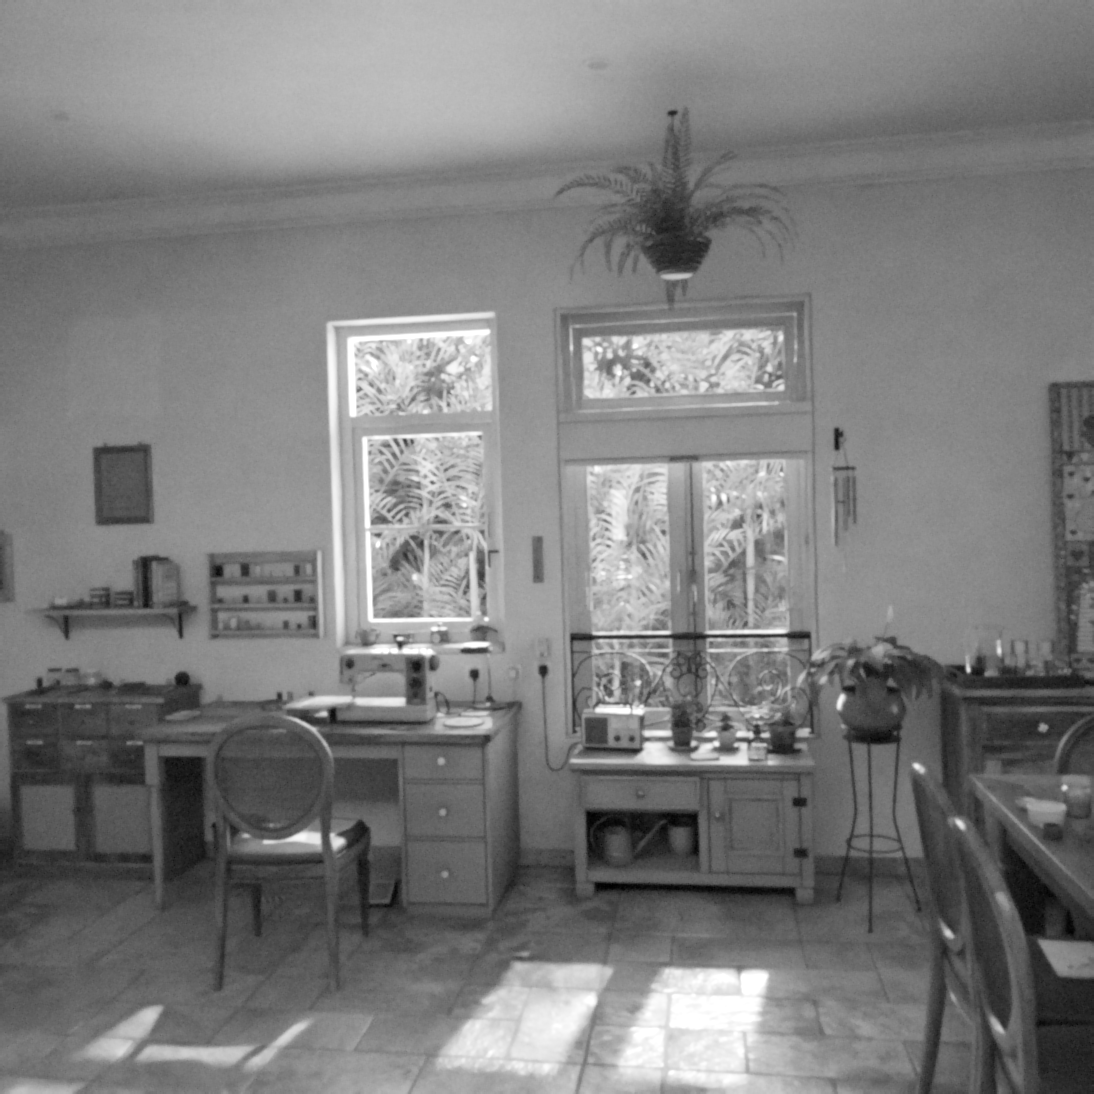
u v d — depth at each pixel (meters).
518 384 4.657
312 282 4.795
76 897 4.453
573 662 4.693
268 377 4.842
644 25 3.201
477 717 4.317
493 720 4.244
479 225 4.664
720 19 3.176
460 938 3.904
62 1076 3.003
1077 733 3.139
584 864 4.270
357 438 4.941
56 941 3.985
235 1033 3.227
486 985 3.507
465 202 4.633
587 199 4.561
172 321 4.910
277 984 3.560
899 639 4.429
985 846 1.982
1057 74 3.659
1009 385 4.330
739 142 4.247
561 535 4.654
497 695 4.713
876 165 4.348
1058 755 3.137
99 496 4.979
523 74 3.532
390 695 4.793
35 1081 2.979
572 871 4.600
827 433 4.451
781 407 4.461
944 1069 2.906
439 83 3.586
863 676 4.457
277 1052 3.103
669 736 4.584
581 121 3.971
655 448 4.561
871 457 4.426
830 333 4.438
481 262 4.667
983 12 3.180
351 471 4.927
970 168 4.307
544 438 4.645
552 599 4.661
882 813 4.461
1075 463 4.241
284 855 3.559
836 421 4.444
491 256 4.660
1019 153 4.257
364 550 4.951
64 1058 3.104
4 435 5.065
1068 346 4.289
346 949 3.834
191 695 4.840
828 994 3.373
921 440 4.392
